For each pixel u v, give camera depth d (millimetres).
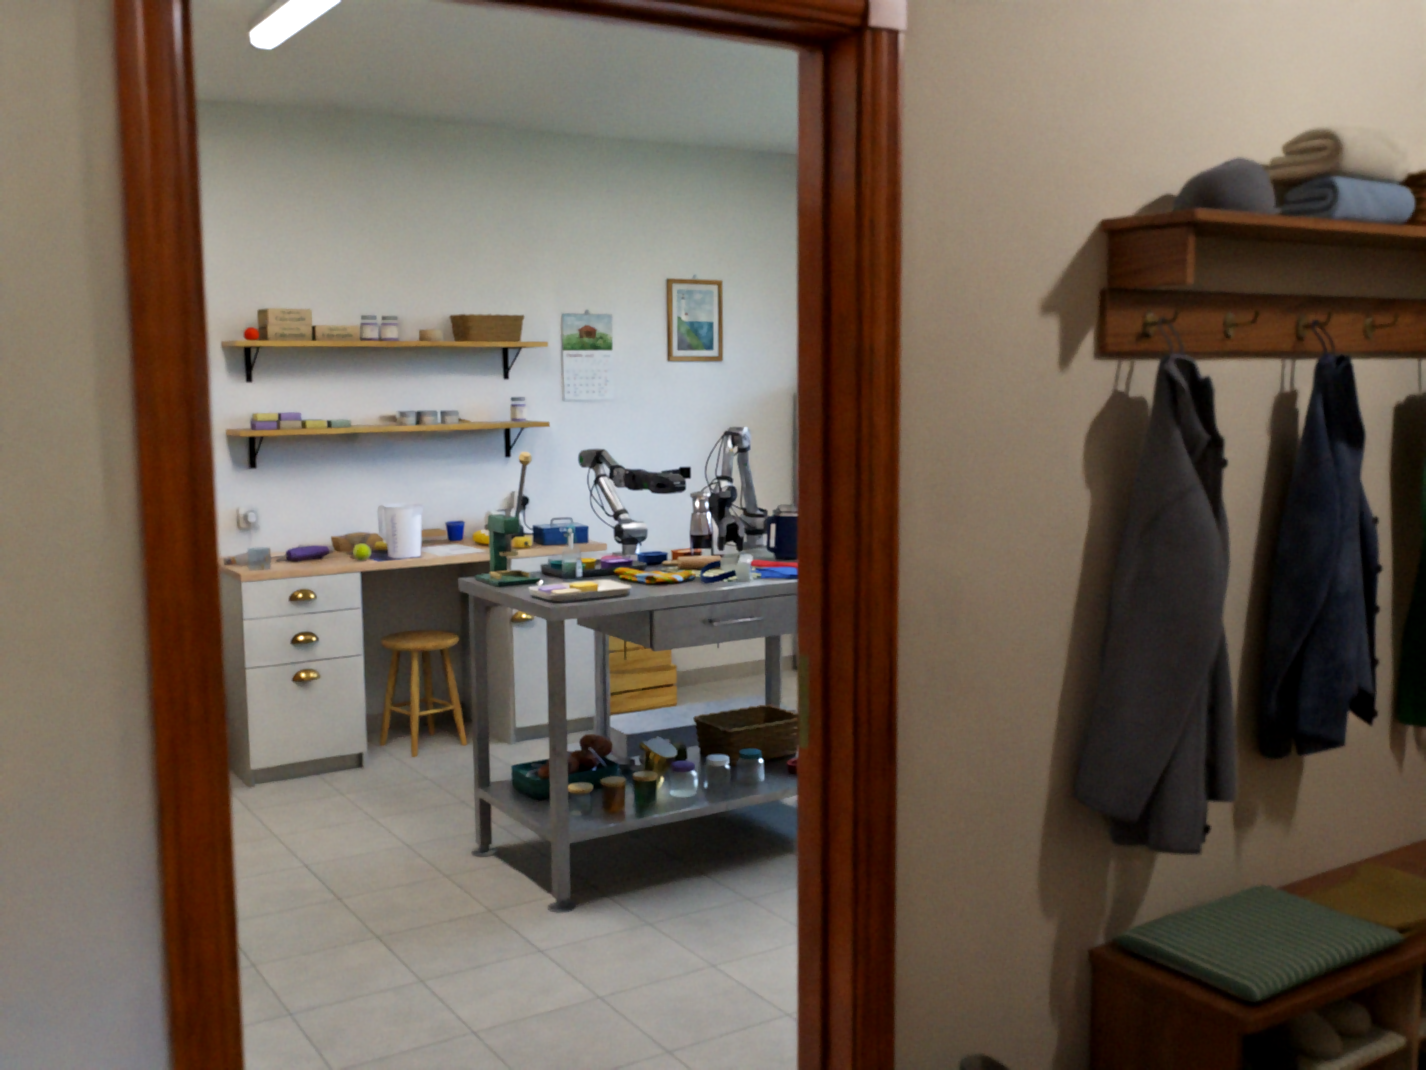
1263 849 2873
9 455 1557
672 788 4357
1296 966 2420
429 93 5247
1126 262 2426
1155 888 2700
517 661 5698
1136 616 2440
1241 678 2779
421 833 4656
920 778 2342
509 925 3883
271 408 5595
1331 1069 2530
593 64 4764
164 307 1613
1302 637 2679
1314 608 2660
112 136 1582
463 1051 3169
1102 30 2399
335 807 4938
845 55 2148
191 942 1702
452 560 5502
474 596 4341
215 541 1843
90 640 1622
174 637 1656
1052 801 2520
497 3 1891
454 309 5968
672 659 6734
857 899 2285
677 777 4512
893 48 2142
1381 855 3067
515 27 4238
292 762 5237
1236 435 2697
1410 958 2547
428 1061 3124
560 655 3903
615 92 5253
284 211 5547
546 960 3652
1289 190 2711
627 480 4957
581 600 3943
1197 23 2525
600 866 4336
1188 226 2314
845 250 2182
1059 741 2515
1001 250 2324
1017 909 2499
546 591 3984
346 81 5017
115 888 1664
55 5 1538
